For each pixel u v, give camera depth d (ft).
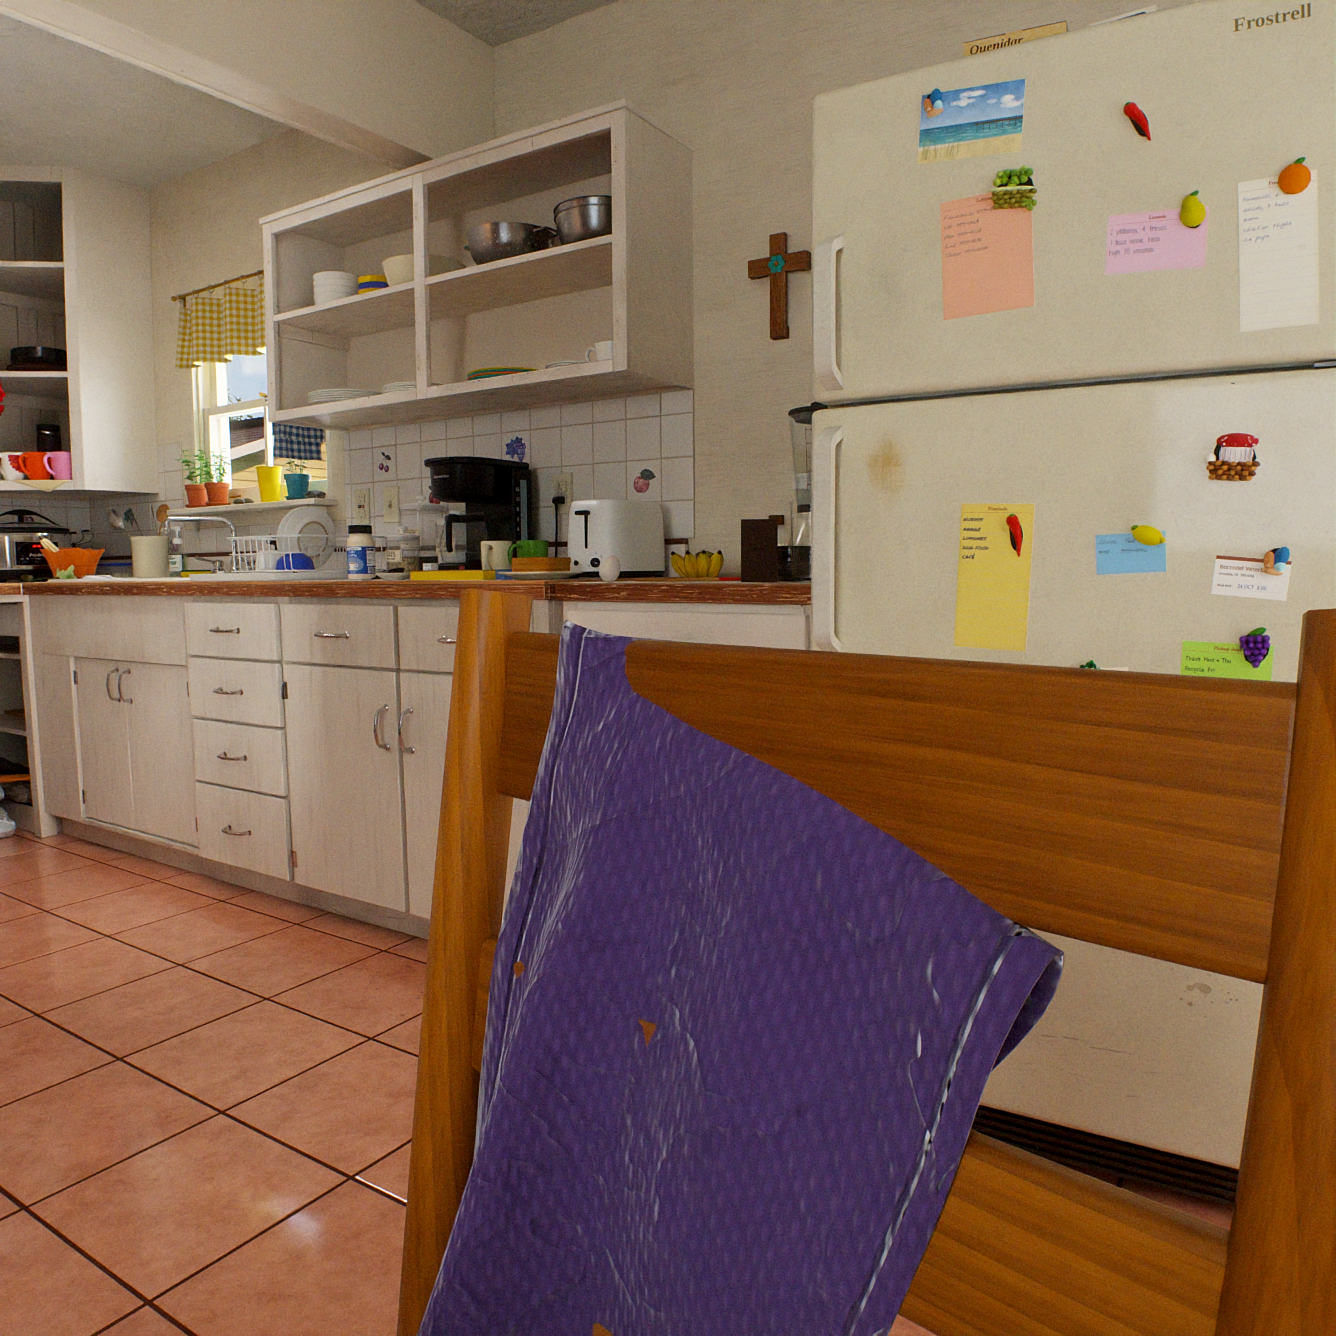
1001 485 4.640
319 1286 4.184
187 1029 6.620
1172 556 4.273
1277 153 3.894
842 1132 1.009
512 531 8.993
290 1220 4.631
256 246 11.341
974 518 4.722
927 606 4.889
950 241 4.648
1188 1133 4.443
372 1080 5.976
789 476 8.022
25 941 8.166
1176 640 4.297
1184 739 0.811
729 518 8.353
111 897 9.331
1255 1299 0.703
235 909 9.031
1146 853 0.825
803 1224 1.033
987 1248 0.894
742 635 6.144
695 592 6.279
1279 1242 0.693
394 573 8.184
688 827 1.185
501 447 9.597
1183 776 0.809
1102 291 4.316
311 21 7.495
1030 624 4.631
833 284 4.847
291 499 10.960
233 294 11.313
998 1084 4.915
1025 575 4.620
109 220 12.004
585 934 1.245
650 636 6.509
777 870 1.073
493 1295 1.256
